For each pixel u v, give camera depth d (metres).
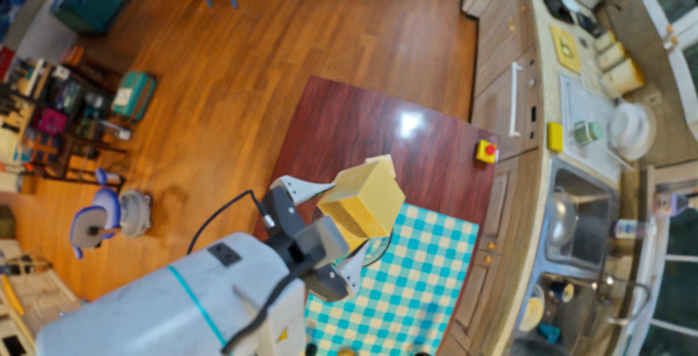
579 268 0.664
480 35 1.640
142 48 1.793
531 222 0.694
